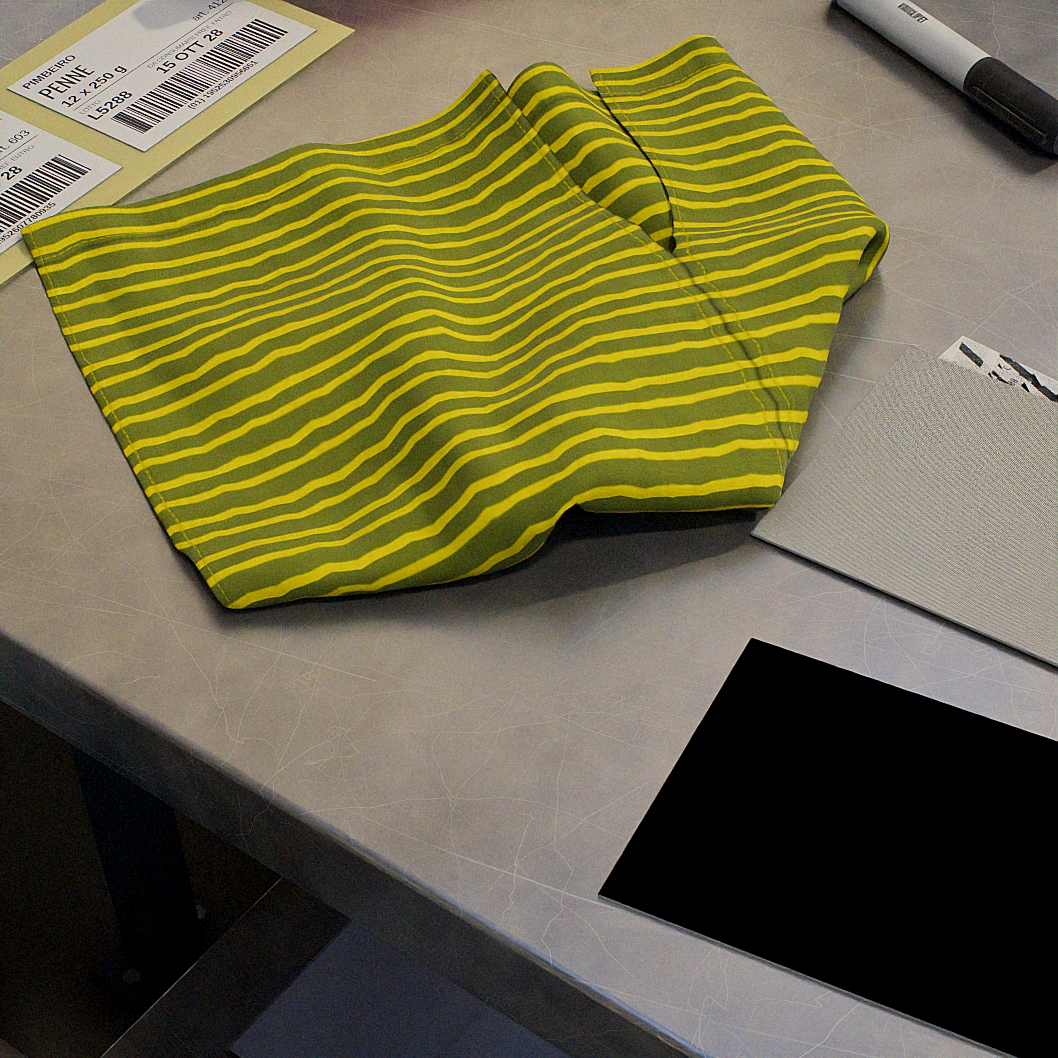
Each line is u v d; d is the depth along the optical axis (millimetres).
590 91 908
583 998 630
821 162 861
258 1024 1301
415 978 1319
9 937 1687
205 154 900
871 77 919
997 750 677
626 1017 622
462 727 692
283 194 870
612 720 692
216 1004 1426
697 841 658
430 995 1310
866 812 663
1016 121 876
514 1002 657
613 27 951
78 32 960
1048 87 910
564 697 699
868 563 730
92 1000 1646
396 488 743
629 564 737
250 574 723
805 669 702
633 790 673
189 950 1656
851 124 898
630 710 695
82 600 735
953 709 689
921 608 719
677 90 904
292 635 721
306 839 678
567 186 855
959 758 676
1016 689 695
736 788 671
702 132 877
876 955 629
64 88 931
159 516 756
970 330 810
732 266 800
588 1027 639
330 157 880
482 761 683
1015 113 878
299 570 722
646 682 702
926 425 774
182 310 828
